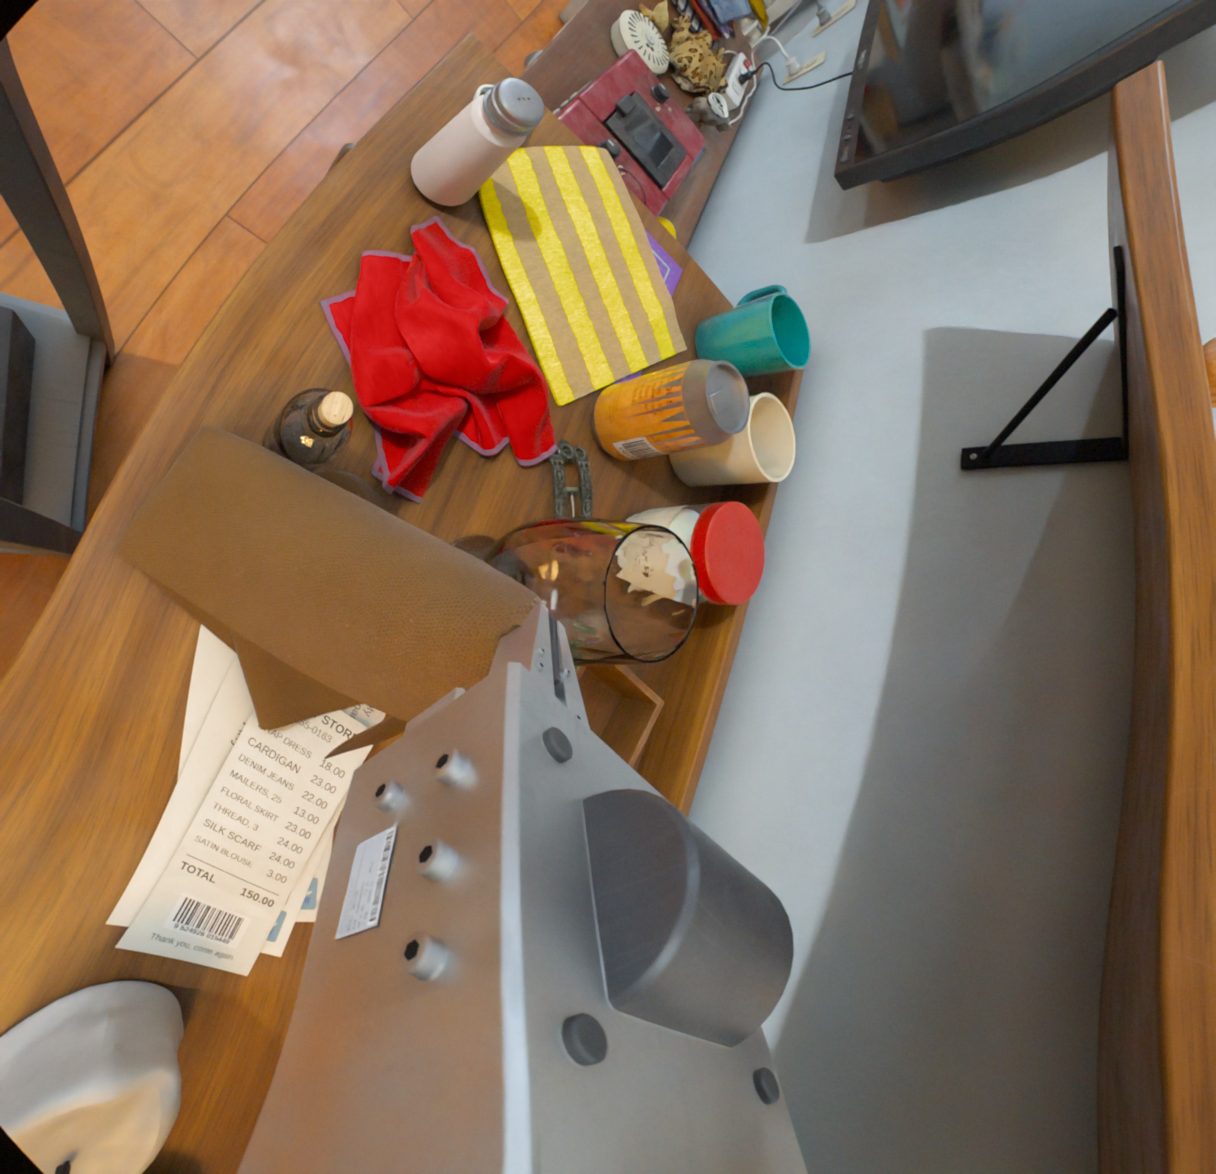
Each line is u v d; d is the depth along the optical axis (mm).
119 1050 197
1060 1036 254
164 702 259
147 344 818
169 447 259
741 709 522
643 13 846
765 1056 79
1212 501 156
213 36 848
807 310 690
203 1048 257
